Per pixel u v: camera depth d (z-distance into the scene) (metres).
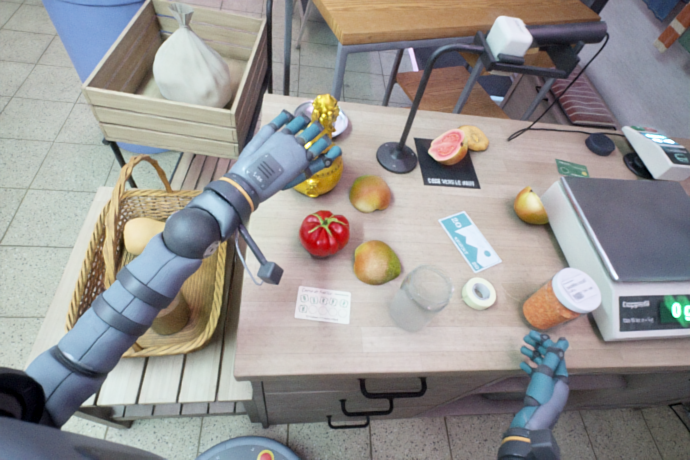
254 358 0.547
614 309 0.634
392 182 0.793
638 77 1.891
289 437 1.295
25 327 1.345
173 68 1.111
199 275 0.931
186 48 1.087
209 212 0.440
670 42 1.596
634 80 1.913
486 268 0.710
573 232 0.722
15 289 1.412
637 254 0.662
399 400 0.938
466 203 0.796
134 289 0.385
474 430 1.412
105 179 1.752
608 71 2.073
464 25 1.116
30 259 1.484
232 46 1.398
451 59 2.889
